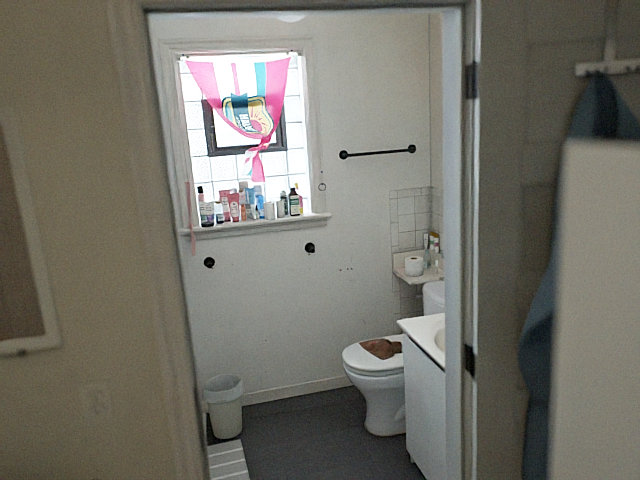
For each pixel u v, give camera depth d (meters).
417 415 2.481
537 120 1.360
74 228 1.233
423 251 3.382
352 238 3.272
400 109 3.161
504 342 1.506
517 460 1.611
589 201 0.538
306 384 3.411
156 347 1.345
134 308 1.309
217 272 3.110
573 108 1.349
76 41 1.149
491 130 1.362
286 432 3.029
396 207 3.289
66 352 1.293
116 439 1.374
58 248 1.235
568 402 0.609
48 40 1.136
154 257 1.279
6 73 1.131
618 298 0.516
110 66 1.176
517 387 1.544
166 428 1.401
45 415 1.315
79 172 1.209
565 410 0.616
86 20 1.145
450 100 1.516
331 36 2.967
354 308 3.383
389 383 2.777
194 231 2.974
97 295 1.280
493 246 1.438
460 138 1.466
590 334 0.560
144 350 1.339
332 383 3.456
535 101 1.349
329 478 2.628
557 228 1.400
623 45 1.307
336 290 3.324
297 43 2.919
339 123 3.089
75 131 1.188
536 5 1.284
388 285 3.406
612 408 0.543
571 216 0.566
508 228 1.423
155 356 1.350
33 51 1.134
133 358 1.337
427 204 3.336
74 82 1.166
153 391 1.369
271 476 2.670
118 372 1.335
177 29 2.767
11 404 1.289
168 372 1.350
